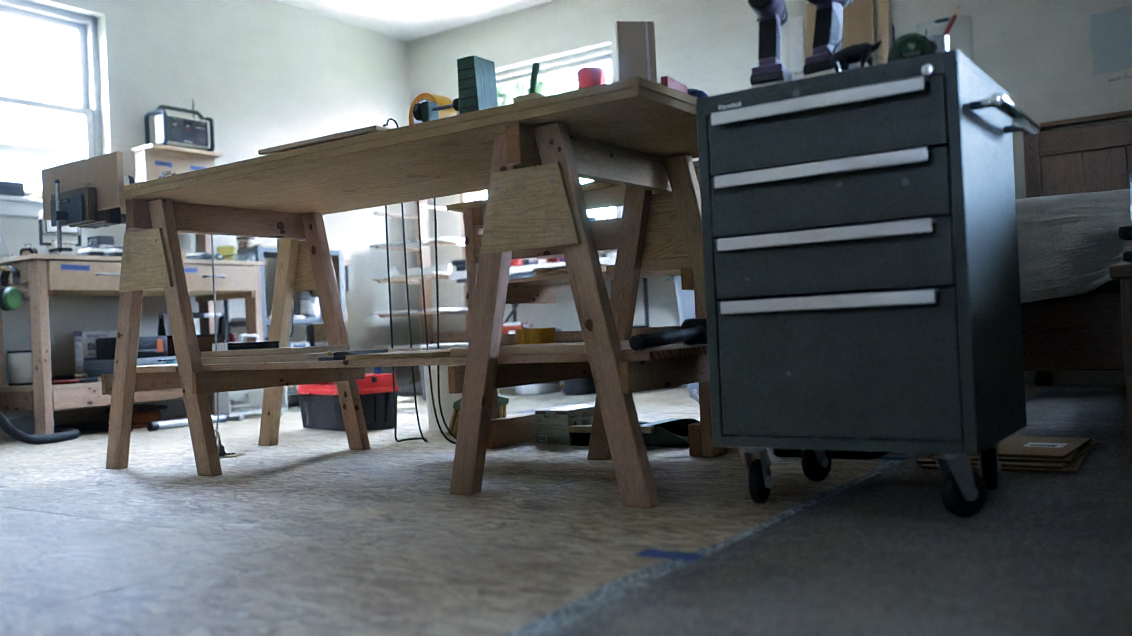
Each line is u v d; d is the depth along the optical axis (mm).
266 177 2689
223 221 3205
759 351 1914
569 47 6188
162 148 5116
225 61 5703
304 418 4215
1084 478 2127
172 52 5421
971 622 1187
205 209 3151
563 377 2651
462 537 1823
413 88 6936
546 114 2069
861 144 1794
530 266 5599
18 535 2059
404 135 2294
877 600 1296
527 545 1729
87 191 2925
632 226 2711
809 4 5269
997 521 1741
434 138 2266
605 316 2078
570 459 2835
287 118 6057
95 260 4459
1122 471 2192
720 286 1958
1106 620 1170
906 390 1758
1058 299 2772
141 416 4720
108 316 5050
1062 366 2770
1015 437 2600
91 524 2148
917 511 1861
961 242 1701
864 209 1794
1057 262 2701
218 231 3187
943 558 1499
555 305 6289
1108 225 2618
